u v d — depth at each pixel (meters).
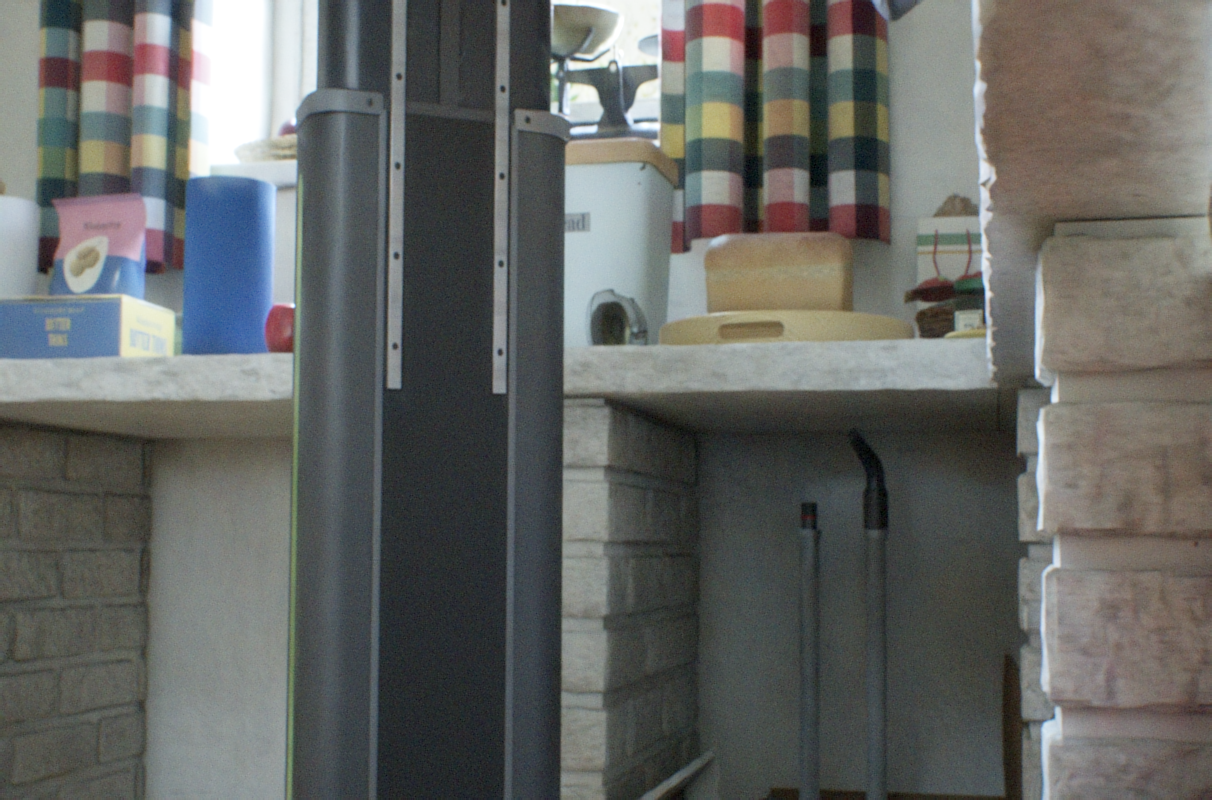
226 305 2.043
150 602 2.660
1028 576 1.601
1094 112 0.657
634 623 2.037
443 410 1.297
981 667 2.338
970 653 2.343
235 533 2.632
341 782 1.250
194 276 2.054
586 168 2.148
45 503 2.367
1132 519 0.835
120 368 2.004
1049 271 0.853
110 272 2.404
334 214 1.276
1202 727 0.828
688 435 2.407
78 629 2.452
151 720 2.646
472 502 1.301
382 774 1.261
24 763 2.311
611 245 2.136
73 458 2.440
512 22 1.343
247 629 2.616
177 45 2.602
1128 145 0.709
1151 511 0.833
